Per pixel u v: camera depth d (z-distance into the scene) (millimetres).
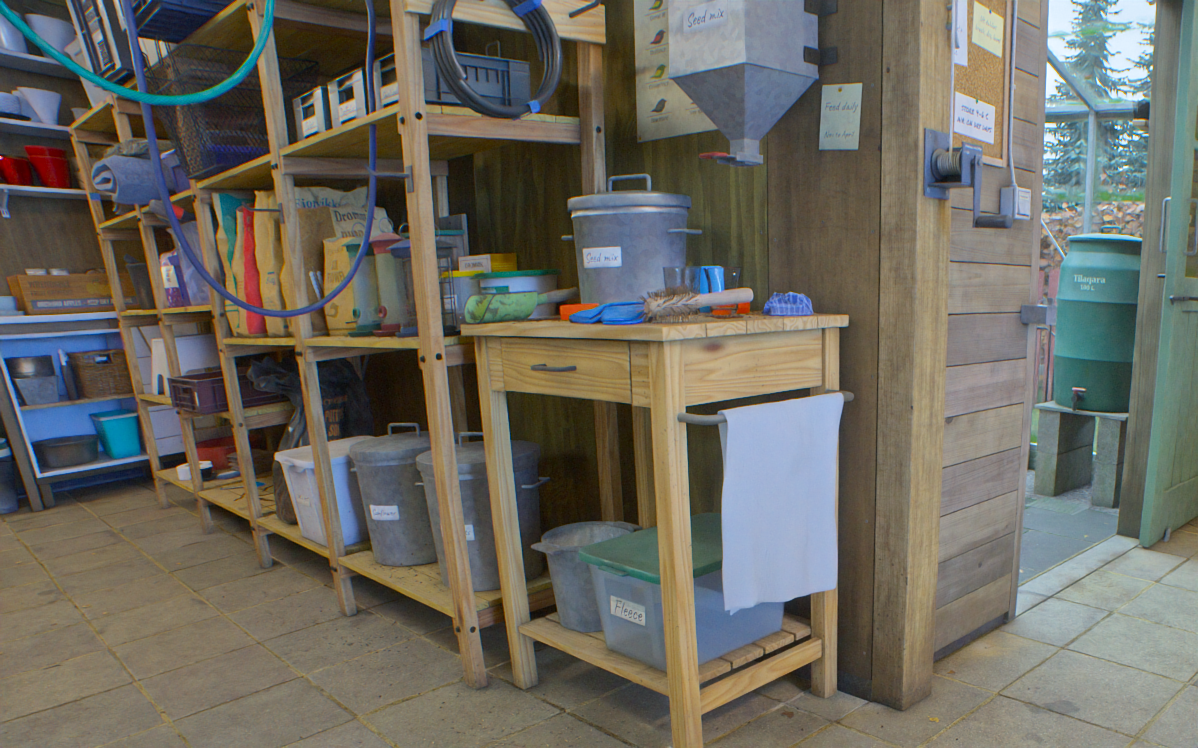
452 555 2025
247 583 2903
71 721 1947
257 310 1728
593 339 1611
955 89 1764
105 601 2744
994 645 2419
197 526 3633
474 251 2592
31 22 3724
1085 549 3239
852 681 2154
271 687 2148
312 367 2322
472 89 1627
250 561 3137
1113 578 2950
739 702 2106
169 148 2780
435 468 1961
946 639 2328
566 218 2281
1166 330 2946
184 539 3442
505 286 2043
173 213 1557
